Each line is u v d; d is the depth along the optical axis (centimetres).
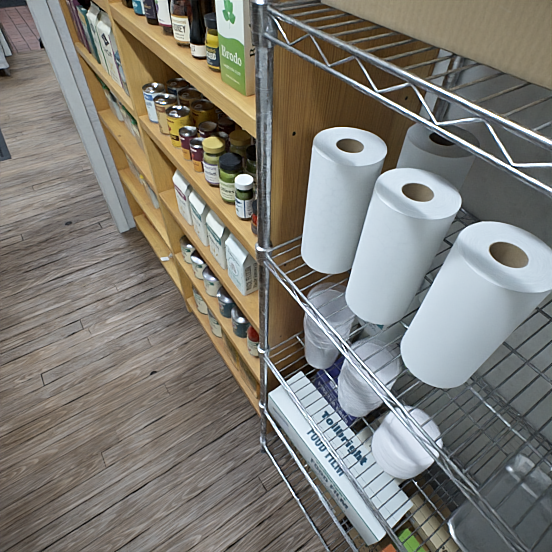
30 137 355.9
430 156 55.0
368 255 53.8
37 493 164.1
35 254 257.2
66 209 289.2
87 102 207.5
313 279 106.1
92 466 171.9
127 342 214.8
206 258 137.1
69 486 166.3
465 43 32.2
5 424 182.8
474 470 120.7
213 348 214.1
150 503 163.1
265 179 60.8
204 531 157.2
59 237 268.9
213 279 164.9
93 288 239.6
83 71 191.4
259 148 56.8
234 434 183.4
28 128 366.6
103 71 160.0
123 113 185.1
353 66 64.0
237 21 63.5
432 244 48.7
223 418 188.3
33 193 300.7
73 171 322.2
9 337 214.3
